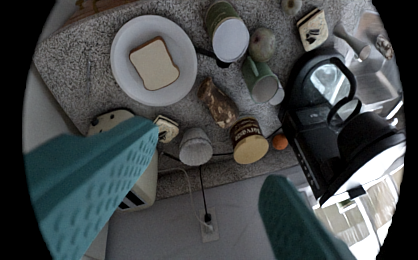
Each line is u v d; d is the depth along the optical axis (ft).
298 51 1.656
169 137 1.927
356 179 1.227
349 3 1.374
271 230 0.200
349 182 1.228
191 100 1.819
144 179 1.668
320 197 1.619
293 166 2.582
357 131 1.190
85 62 1.328
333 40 1.627
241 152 2.016
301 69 1.636
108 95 1.583
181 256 2.065
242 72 1.659
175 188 2.514
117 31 1.238
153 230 2.266
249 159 2.156
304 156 1.710
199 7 1.252
